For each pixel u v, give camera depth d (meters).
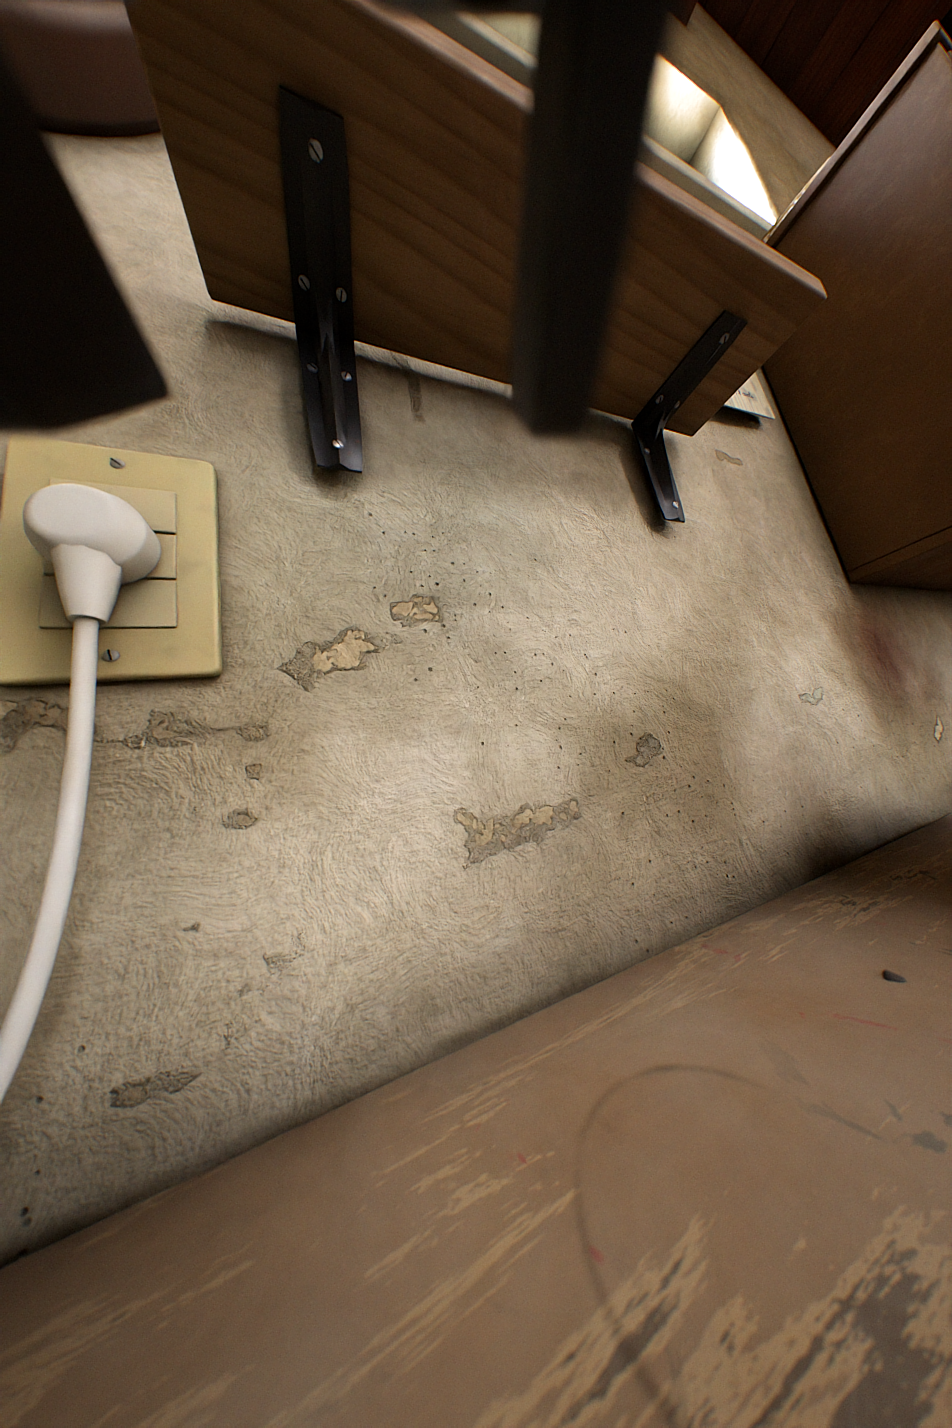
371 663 0.185
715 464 0.356
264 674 0.166
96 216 0.191
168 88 0.133
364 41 0.130
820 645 0.344
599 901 0.198
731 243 0.201
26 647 0.134
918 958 0.155
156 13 0.120
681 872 0.223
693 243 0.198
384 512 0.210
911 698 0.382
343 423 0.199
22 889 0.123
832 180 0.376
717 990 0.156
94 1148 0.115
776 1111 0.104
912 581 0.421
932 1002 0.132
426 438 0.234
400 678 0.189
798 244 0.406
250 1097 0.131
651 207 0.182
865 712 0.343
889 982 0.145
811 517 0.402
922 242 0.325
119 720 0.144
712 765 0.254
